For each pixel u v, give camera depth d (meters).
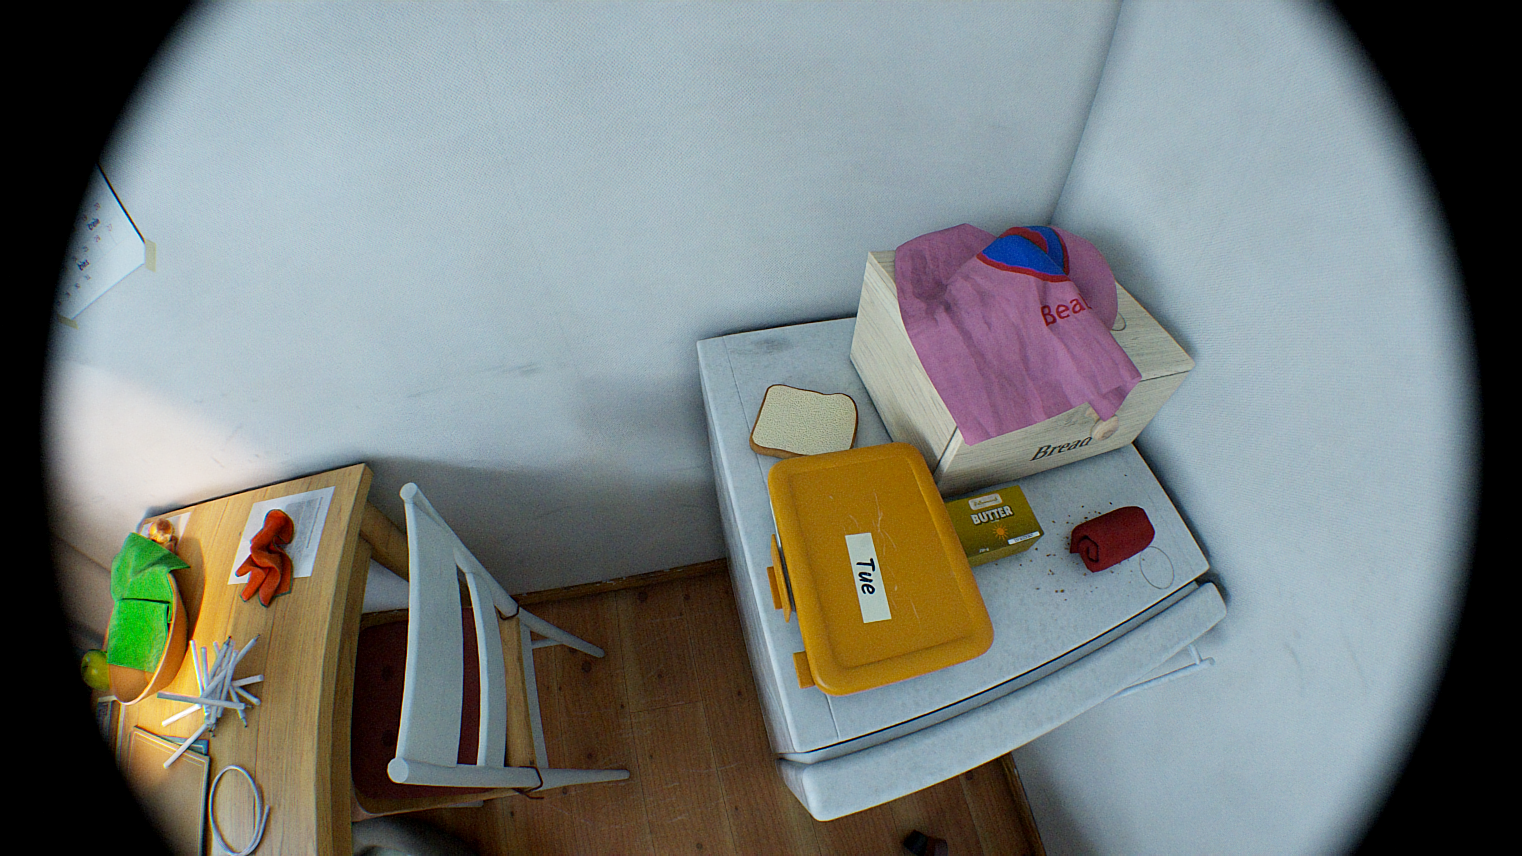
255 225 0.326
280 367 0.472
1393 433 0.199
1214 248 0.367
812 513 0.394
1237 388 0.378
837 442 0.514
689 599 1.265
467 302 0.515
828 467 0.422
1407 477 0.186
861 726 0.351
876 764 0.333
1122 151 0.447
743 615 0.844
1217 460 0.419
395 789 0.535
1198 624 0.381
